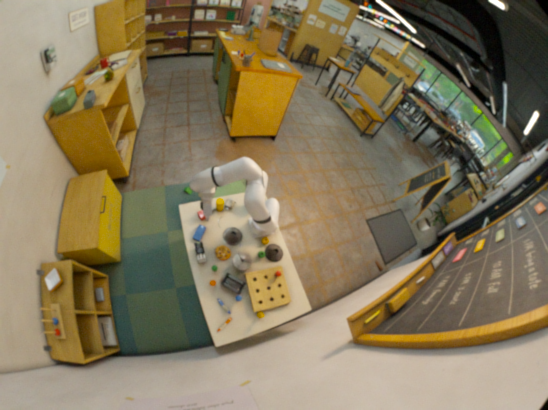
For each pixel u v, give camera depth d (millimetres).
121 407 223
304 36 3688
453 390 95
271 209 879
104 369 502
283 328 1122
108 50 1142
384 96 2526
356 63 6687
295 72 1554
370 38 5696
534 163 697
